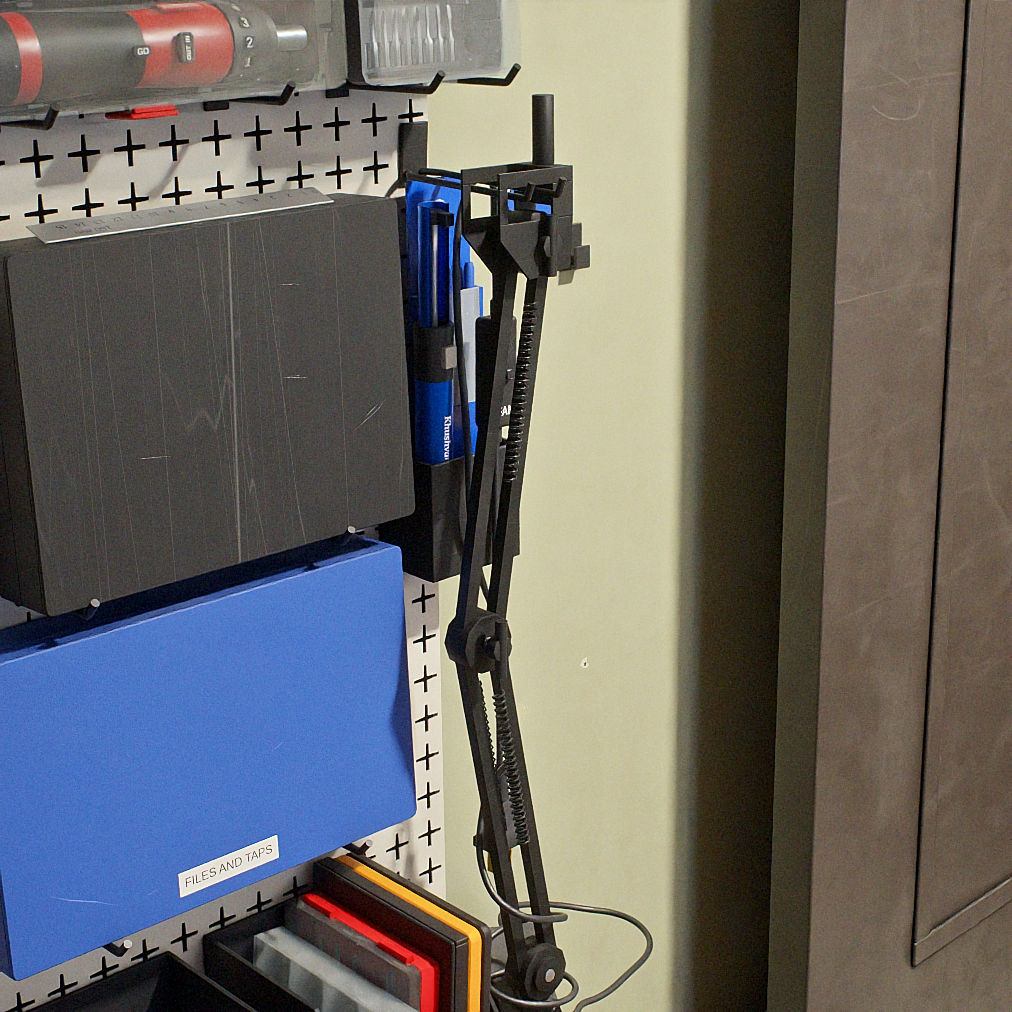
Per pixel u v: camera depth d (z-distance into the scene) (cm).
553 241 102.0
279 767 103.6
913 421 130.9
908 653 136.7
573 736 130.5
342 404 101.2
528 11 114.0
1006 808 152.2
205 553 97.0
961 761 145.4
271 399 98.1
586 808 133.0
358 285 100.6
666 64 122.7
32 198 92.5
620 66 120.0
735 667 140.9
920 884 144.0
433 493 107.5
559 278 120.4
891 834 140.2
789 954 136.7
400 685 108.4
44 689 93.0
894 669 135.8
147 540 94.5
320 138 103.1
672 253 126.8
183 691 98.5
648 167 123.6
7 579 93.5
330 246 99.0
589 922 135.9
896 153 123.0
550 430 122.7
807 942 135.2
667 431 130.3
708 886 144.4
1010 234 134.9
